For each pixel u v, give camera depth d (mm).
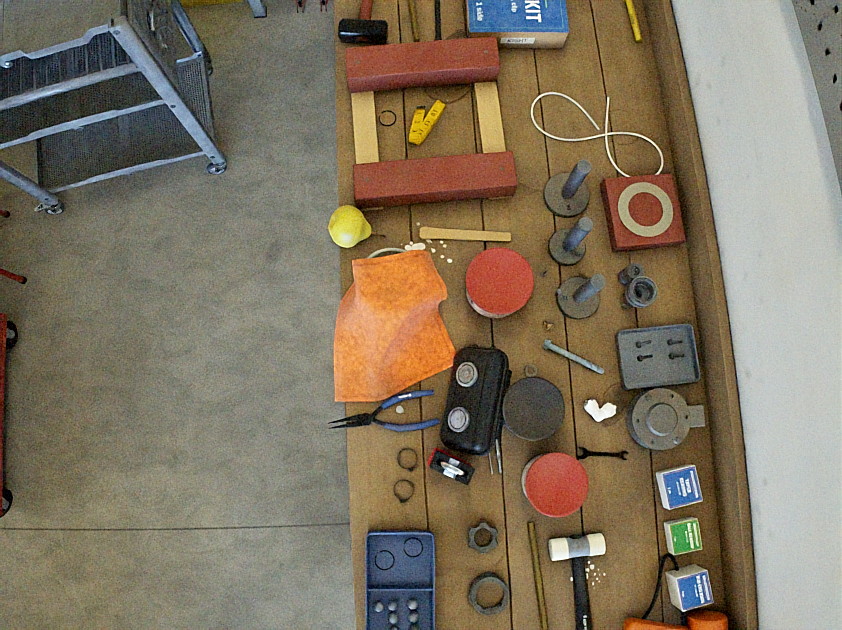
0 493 1837
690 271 1183
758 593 990
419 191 1140
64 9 1356
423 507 1108
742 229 1014
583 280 1169
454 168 1149
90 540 1948
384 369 1132
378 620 1069
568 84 1257
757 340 987
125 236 2135
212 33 2280
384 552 1090
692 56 1137
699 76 1118
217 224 2141
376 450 1126
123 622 1901
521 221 1203
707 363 1130
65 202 2159
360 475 1118
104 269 2113
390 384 1136
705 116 1112
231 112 2218
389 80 1205
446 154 1228
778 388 928
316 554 1946
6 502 1915
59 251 2126
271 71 2247
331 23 2284
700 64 1108
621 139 1235
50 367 2051
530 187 1216
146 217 2147
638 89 1256
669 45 1184
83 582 1923
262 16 2285
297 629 1903
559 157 1227
